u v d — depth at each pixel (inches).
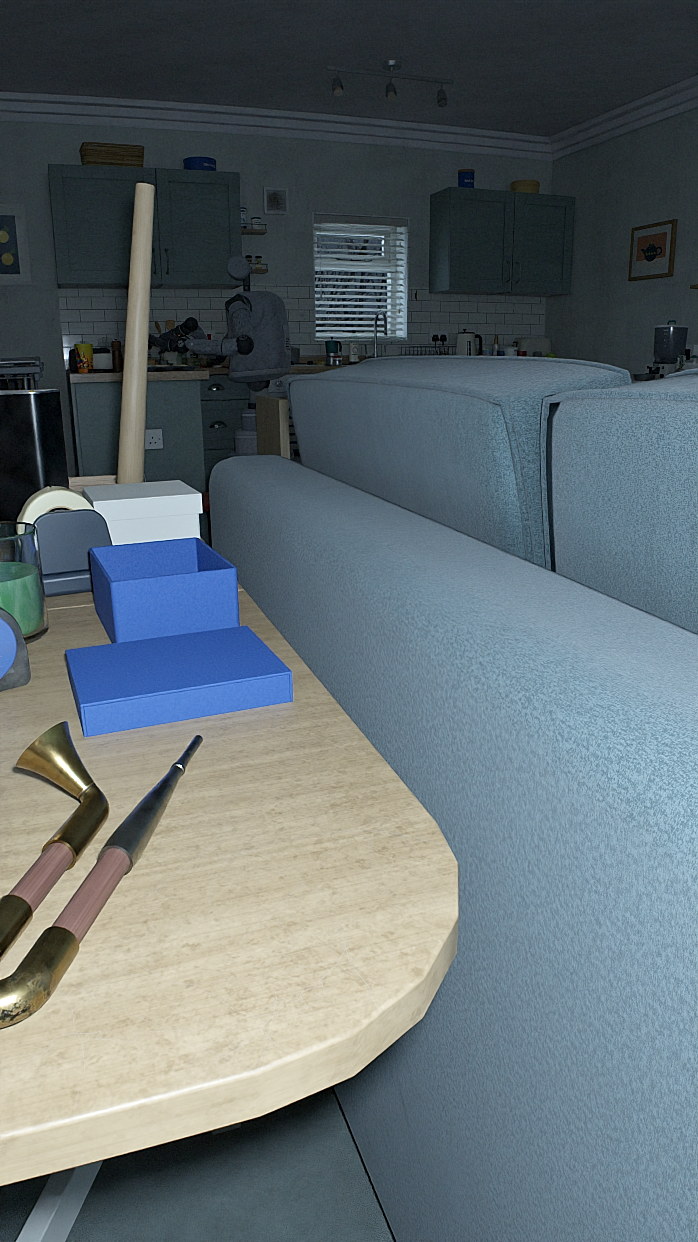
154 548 29.35
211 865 14.58
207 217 188.70
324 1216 36.53
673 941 13.72
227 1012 11.24
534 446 29.41
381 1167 32.72
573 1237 17.97
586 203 213.70
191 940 12.67
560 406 26.87
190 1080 10.12
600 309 213.96
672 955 13.78
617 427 23.83
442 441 33.44
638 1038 14.94
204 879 14.18
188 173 184.21
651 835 14.08
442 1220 26.34
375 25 143.92
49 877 13.46
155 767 18.09
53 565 30.77
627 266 201.63
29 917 12.62
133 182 181.23
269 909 13.41
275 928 12.95
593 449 25.07
